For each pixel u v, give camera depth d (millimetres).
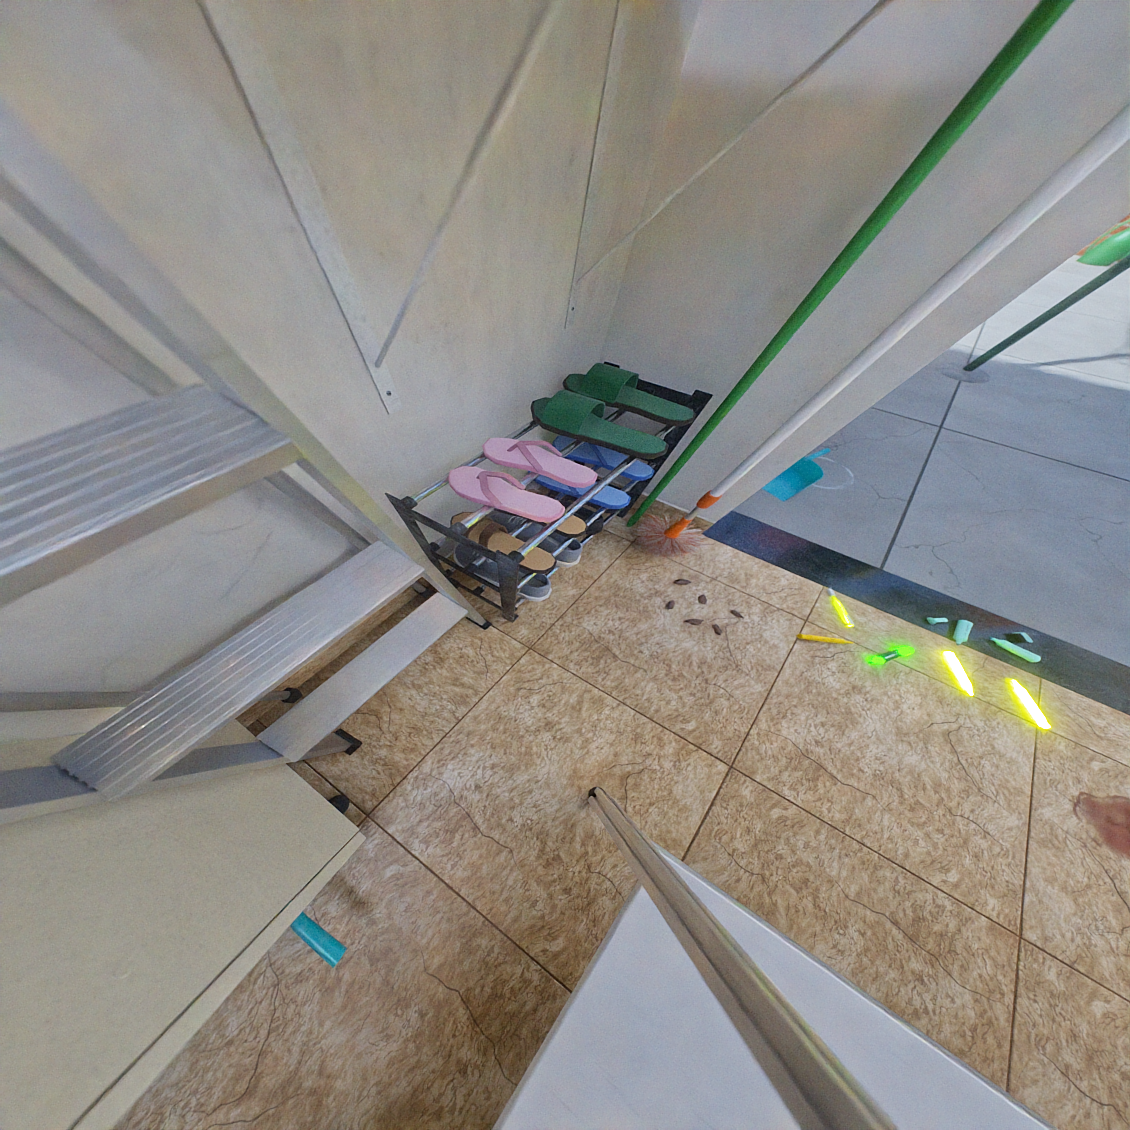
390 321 321
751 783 646
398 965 508
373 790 625
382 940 521
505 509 439
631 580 886
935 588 897
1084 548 985
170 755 288
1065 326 1833
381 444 421
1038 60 272
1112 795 651
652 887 348
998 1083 463
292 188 213
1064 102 279
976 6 267
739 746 680
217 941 286
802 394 552
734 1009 221
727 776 652
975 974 518
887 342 399
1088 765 678
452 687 728
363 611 364
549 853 583
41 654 302
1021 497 1095
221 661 321
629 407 573
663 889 344
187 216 193
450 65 228
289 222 225
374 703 707
